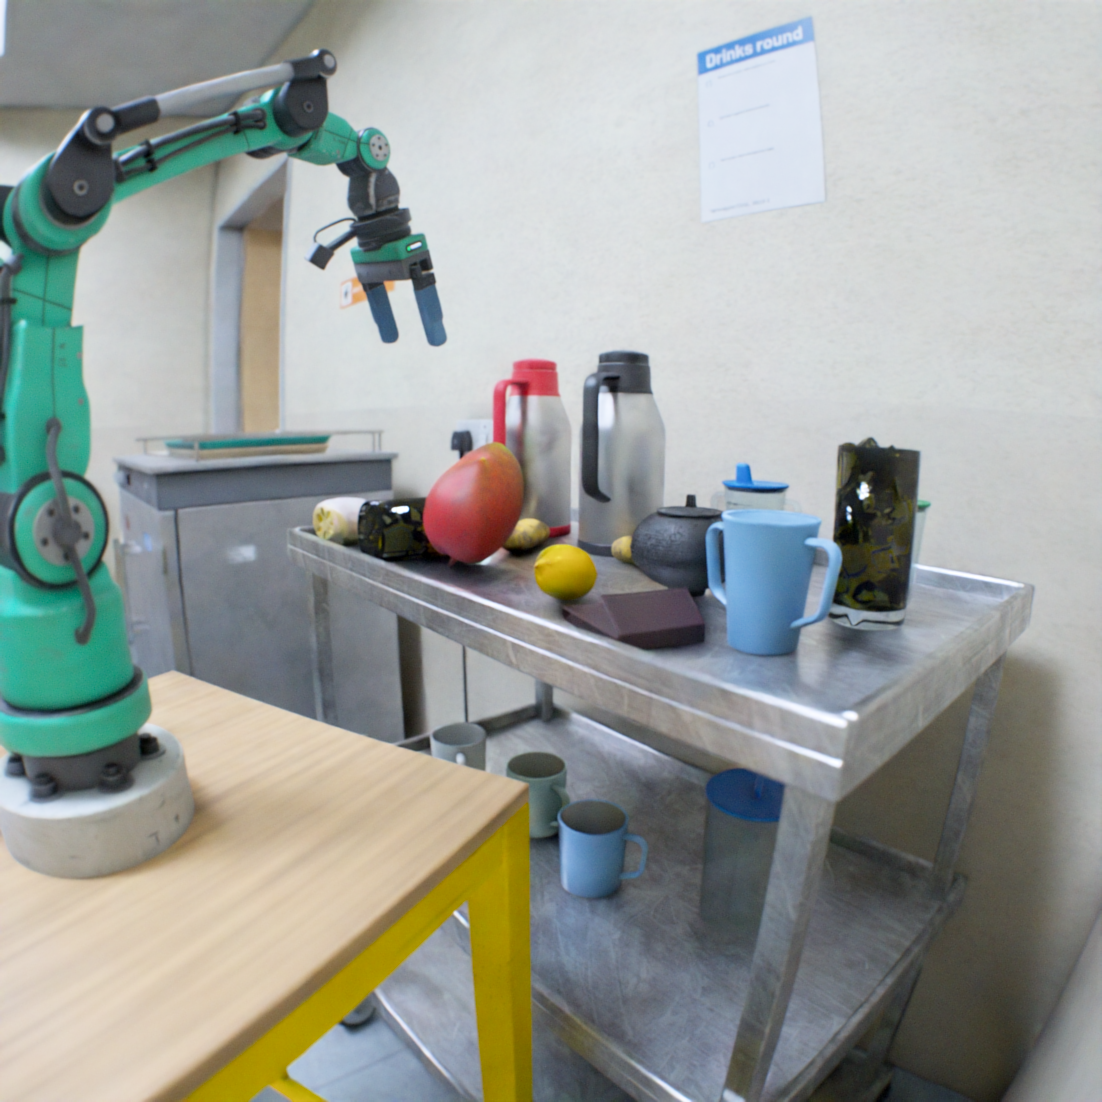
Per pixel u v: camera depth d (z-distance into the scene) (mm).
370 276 602
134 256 2787
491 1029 519
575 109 1116
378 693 1620
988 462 707
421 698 1777
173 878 347
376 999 950
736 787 684
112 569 2983
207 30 2030
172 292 2957
